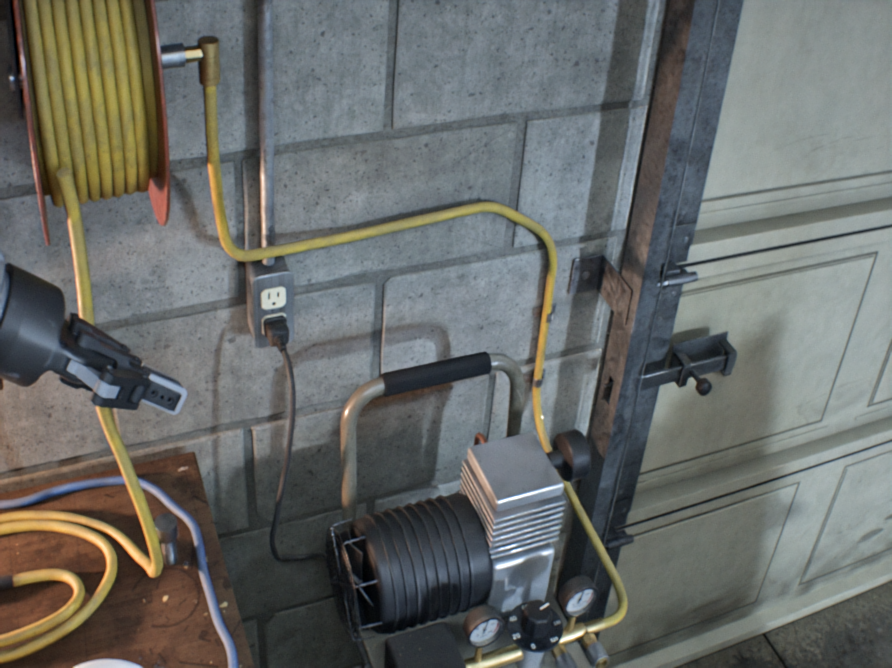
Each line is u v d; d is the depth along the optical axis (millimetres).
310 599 1815
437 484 1785
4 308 726
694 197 1568
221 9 1186
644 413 1802
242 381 1496
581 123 1480
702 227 1660
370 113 1340
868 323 1990
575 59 1416
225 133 1275
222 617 1289
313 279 1448
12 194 1209
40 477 1445
